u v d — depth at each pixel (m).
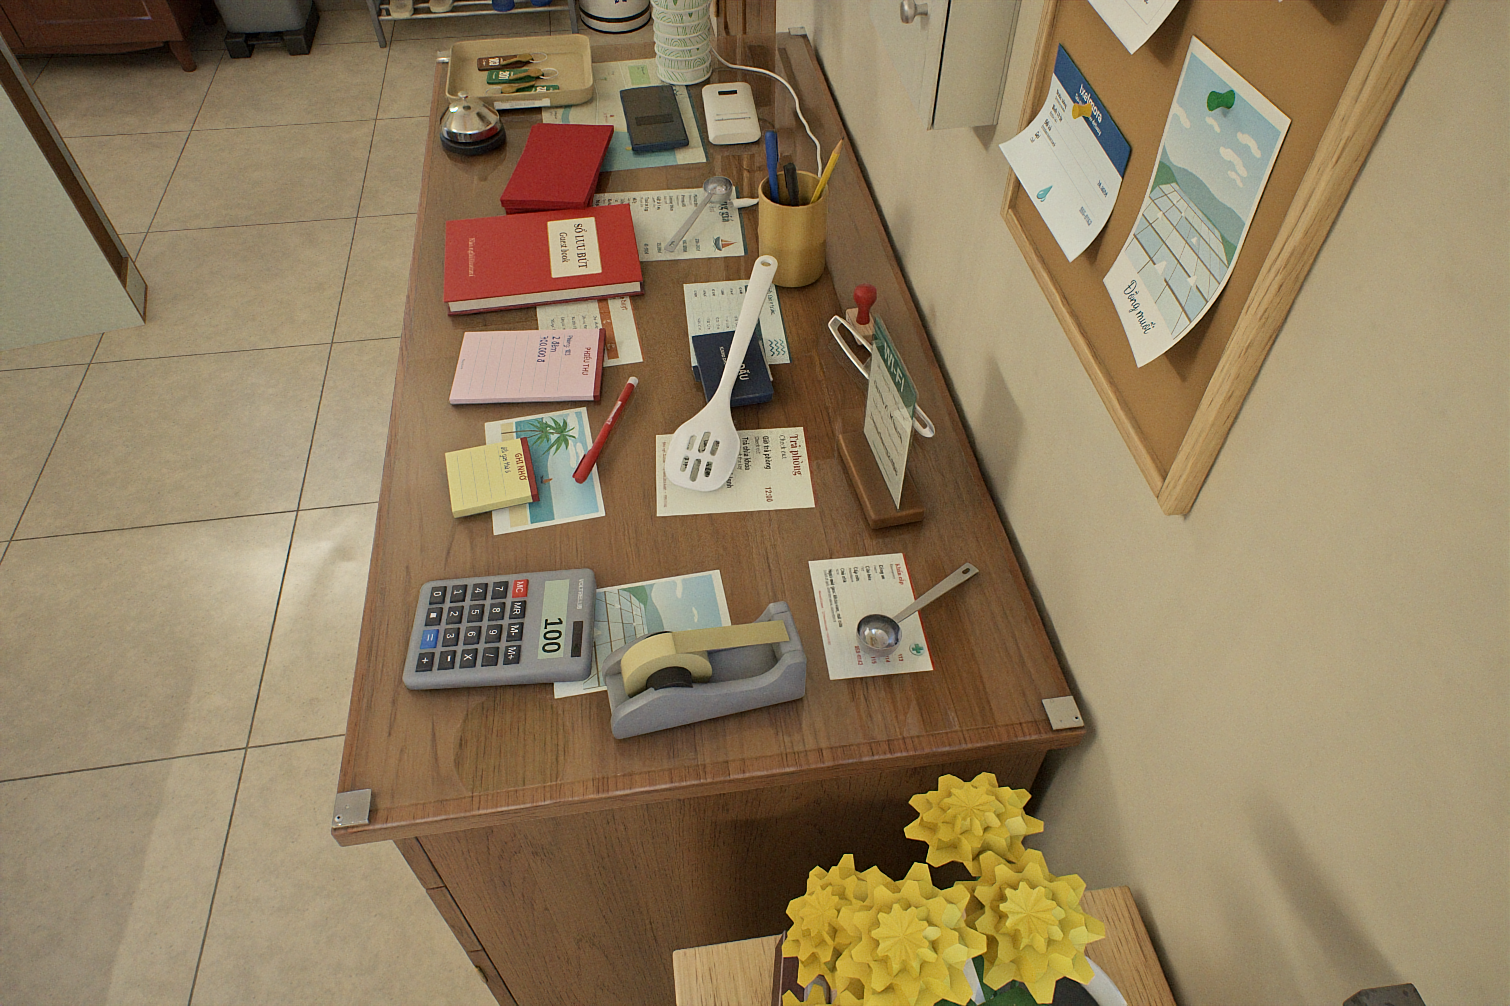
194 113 2.931
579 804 0.741
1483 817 0.412
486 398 1.001
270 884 1.458
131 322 2.285
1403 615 0.441
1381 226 0.429
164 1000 1.360
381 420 2.089
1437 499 0.415
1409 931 0.463
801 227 1.070
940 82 0.809
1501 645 0.393
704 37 1.411
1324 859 0.517
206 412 2.109
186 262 2.456
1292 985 0.559
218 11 3.336
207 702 1.655
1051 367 0.785
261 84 3.046
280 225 2.559
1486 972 0.422
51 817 1.530
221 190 2.666
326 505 1.935
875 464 0.924
